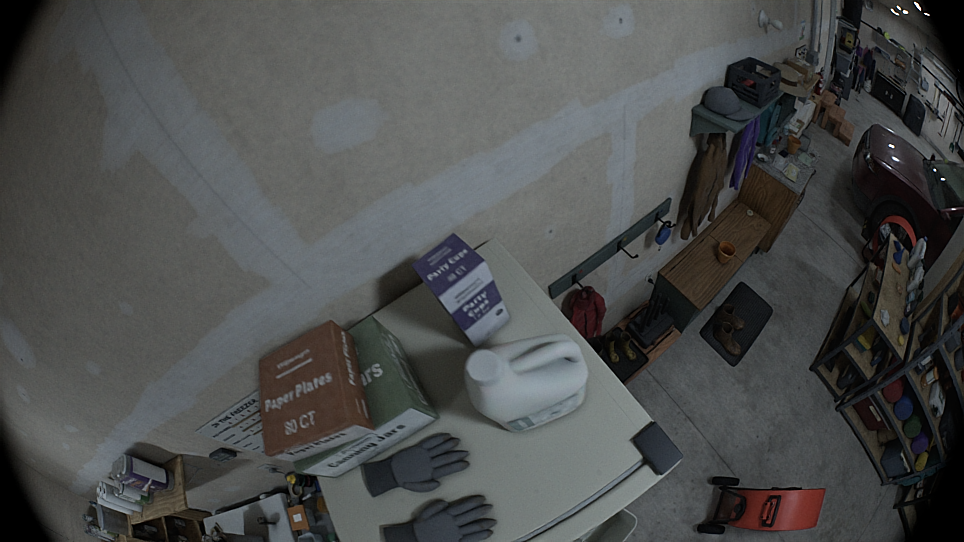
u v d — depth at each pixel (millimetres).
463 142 742
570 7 608
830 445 1058
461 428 628
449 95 646
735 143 1561
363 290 878
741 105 1029
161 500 688
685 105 1063
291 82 466
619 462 495
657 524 1390
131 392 573
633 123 983
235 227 571
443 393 689
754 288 2123
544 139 852
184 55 308
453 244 626
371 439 558
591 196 1123
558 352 433
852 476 743
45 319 249
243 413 910
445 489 550
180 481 760
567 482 501
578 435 554
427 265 611
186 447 862
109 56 189
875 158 1319
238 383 832
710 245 2034
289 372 562
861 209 1756
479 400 430
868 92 2933
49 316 263
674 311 2112
